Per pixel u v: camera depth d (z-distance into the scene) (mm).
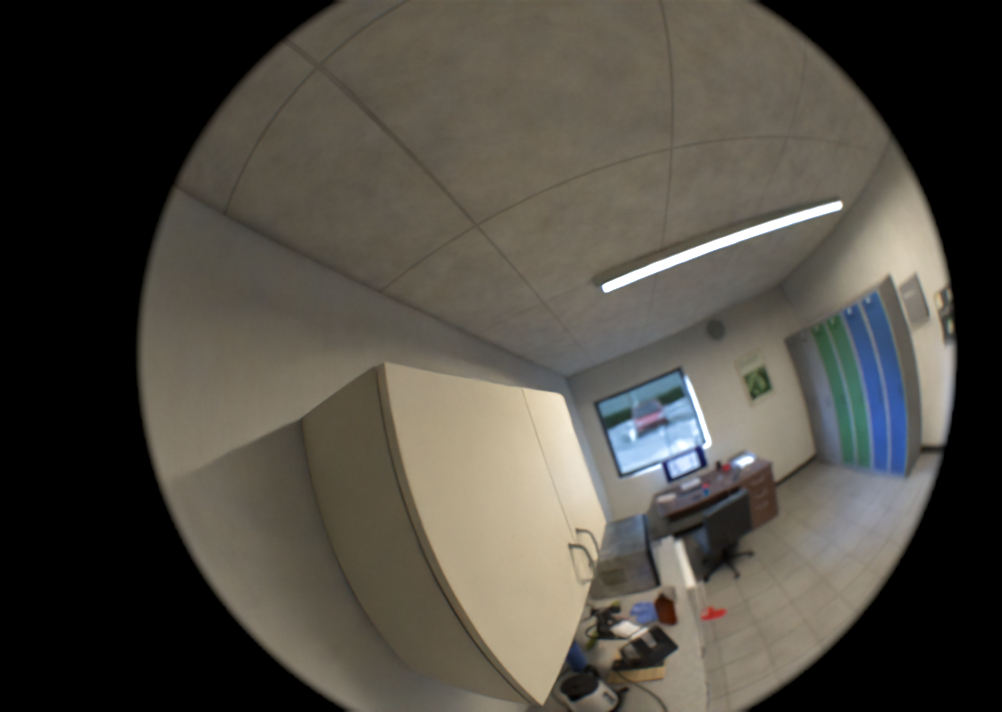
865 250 816
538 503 495
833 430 1525
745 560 1299
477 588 226
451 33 146
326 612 149
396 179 404
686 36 156
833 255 1320
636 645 322
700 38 148
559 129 420
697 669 222
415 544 217
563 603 361
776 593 671
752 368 2519
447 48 176
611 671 369
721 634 635
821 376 1714
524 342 1605
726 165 571
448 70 222
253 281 276
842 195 654
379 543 233
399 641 191
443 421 343
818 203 755
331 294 520
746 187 684
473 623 179
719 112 365
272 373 305
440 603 193
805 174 557
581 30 182
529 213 654
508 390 606
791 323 2408
